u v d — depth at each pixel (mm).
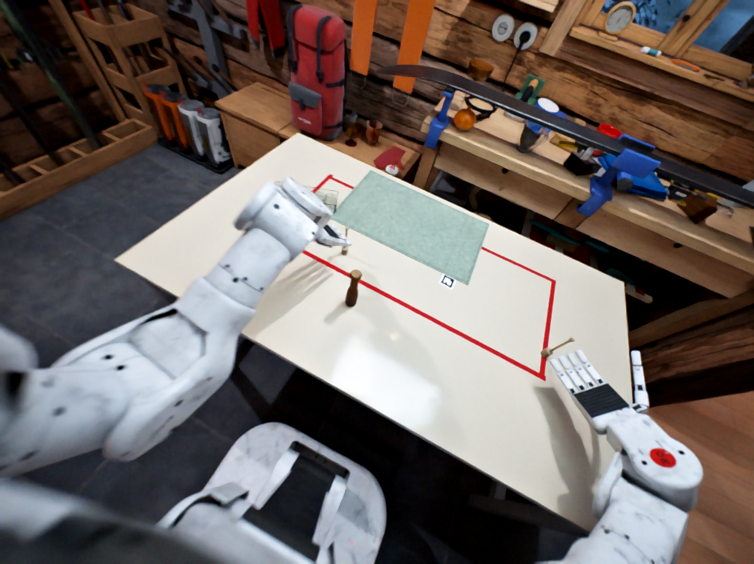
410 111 1599
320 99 1419
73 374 271
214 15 1670
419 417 636
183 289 705
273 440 863
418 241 931
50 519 90
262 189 376
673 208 1046
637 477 453
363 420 1282
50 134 1770
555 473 621
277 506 482
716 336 1200
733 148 1149
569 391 627
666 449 444
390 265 859
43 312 1299
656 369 1376
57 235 1518
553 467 627
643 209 1006
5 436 195
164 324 362
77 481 1013
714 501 1350
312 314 728
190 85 2167
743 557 1243
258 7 1458
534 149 1112
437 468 1228
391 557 1046
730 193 859
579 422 693
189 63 1787
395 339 729
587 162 1022
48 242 1488
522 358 763
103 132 1851
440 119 1080
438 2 1223
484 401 681
